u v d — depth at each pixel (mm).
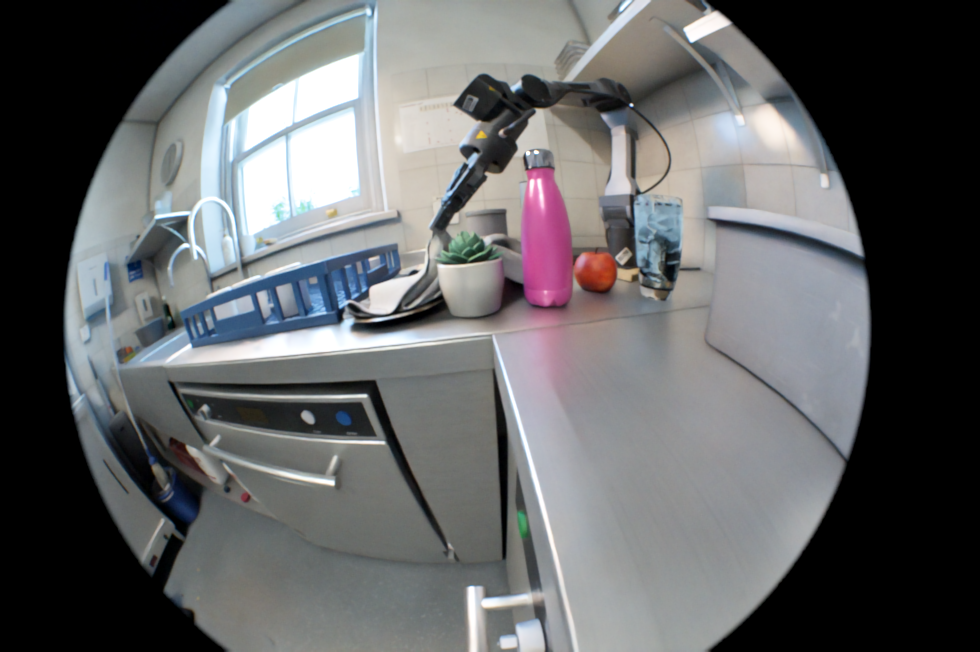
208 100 378
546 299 291
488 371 285
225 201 783
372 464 341
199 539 356
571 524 70
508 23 453
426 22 445
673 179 483
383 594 467
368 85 653
